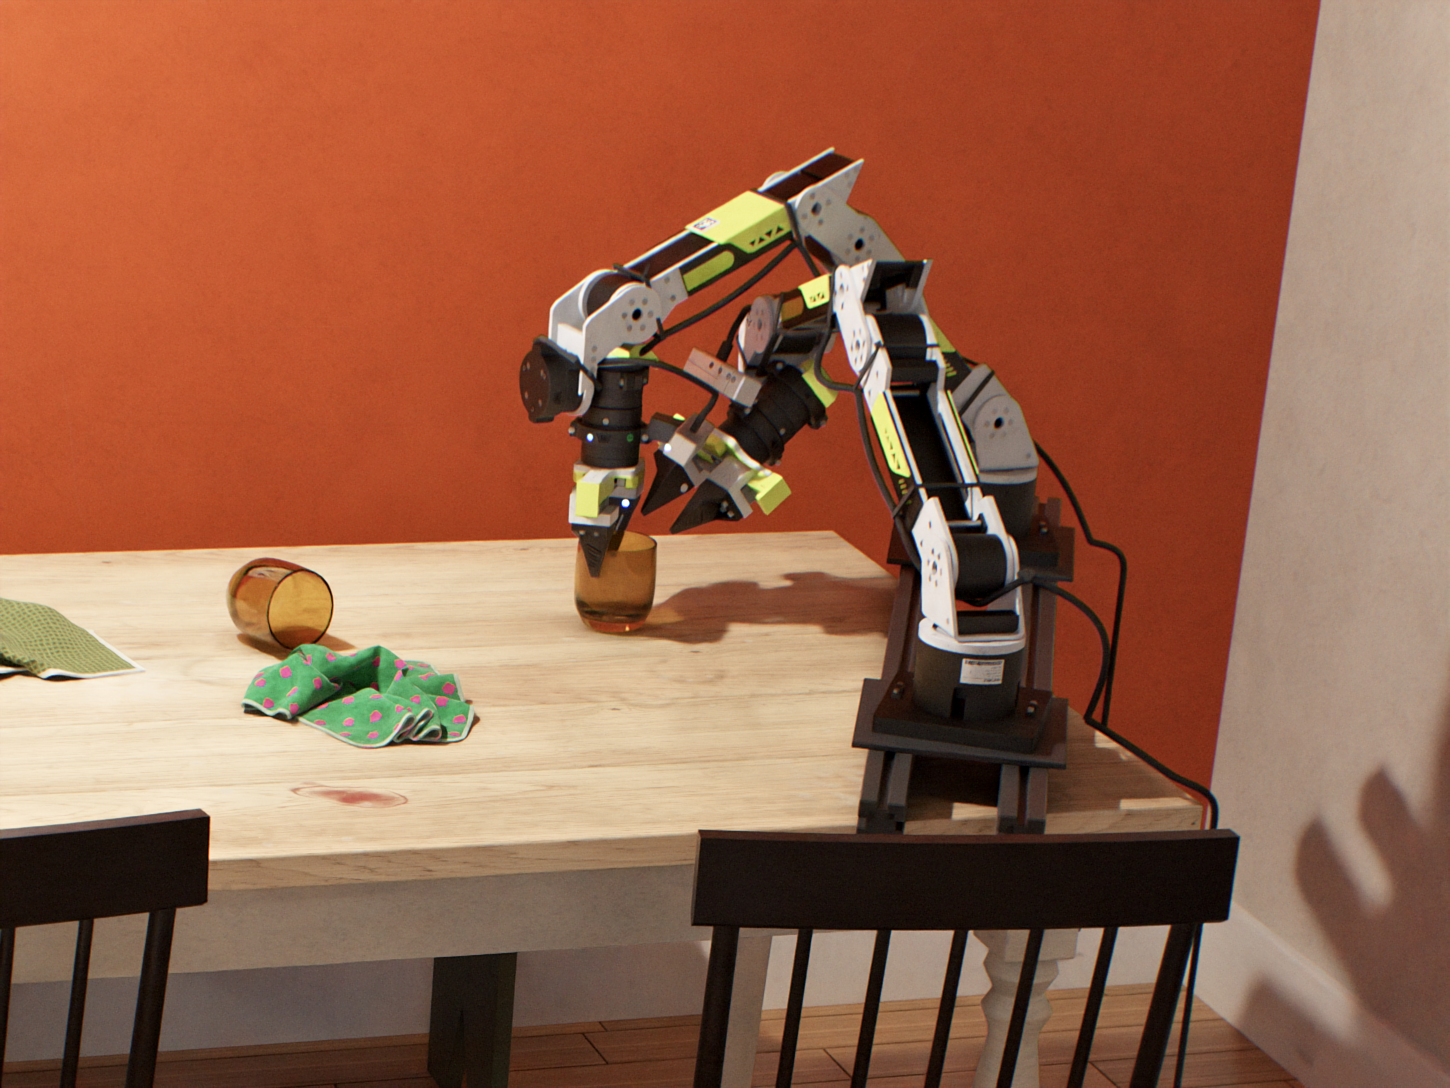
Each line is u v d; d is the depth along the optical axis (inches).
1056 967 146.79
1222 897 119.04
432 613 156.57
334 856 132.08
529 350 184.29
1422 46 181.90
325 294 180.18
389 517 185.35
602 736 144.46
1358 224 188.10
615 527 156.70
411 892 137.73
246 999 192.08
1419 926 187.30
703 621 157.94
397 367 182.61
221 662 149.30
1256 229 193.54
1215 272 193.76
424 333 182.37
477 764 140.83
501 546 165.57
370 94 177.22
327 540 184.84
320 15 175.13
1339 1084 193.93
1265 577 198.54
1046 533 163.17
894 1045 198.26
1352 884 192.73
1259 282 194.72
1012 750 140.00
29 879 112.42
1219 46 189.14
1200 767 204.58
